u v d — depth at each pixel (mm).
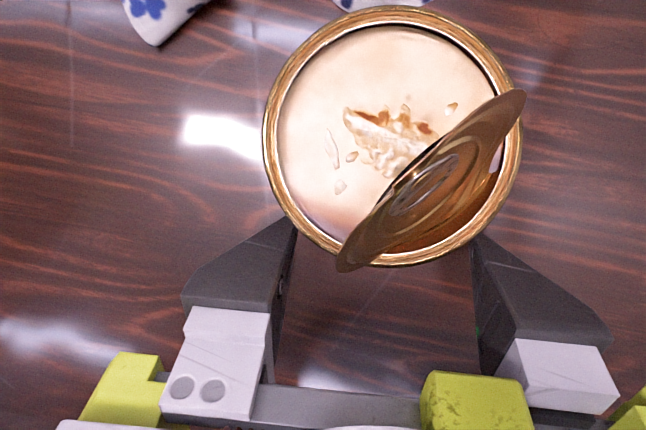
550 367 109
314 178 152
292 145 151
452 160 93
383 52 146
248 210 228
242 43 220
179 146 228
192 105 225
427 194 106
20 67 230
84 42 226
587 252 217
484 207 141
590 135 211
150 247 235
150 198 232
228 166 227
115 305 240
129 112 228
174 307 237
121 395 113
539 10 207
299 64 141
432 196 121
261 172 226
